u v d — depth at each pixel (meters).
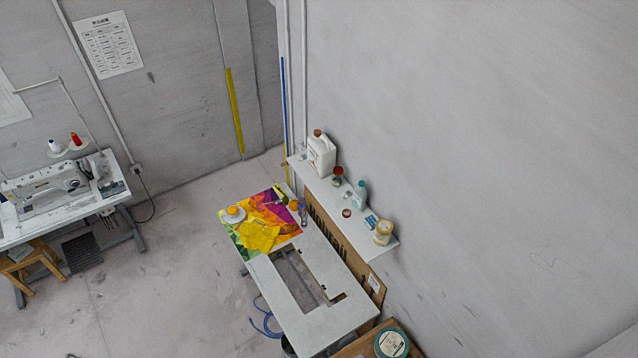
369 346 2.362
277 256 3.593
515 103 1.140
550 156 1.114
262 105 3.961
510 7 1.036
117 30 2.787
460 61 1.246
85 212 2.943
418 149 1.610
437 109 1.422
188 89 3.399
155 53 3.043
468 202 1.484
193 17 3.017
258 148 4.304
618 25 0.848
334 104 2.054
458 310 1.848
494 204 1.374
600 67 0.911
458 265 1.702
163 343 3.138
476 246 1.548
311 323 2.496
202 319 3.261
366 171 2.055
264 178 4.173
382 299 2.534
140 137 3.456
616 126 0.934
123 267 3.518
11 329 3.168
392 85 1.584
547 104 1.058
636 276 1.043
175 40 3.059
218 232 3.762
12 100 2.723
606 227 1.058
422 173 1.653
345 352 2.337
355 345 2.363
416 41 1.373
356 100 1.857
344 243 2.702
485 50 1.153
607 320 1.175
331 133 2.219
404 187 1.812
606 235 1.067
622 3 0.826
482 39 1.146
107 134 3.271
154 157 3.674
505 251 1.422
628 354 0.773
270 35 3.482
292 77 2.356
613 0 0.837
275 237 2.861
